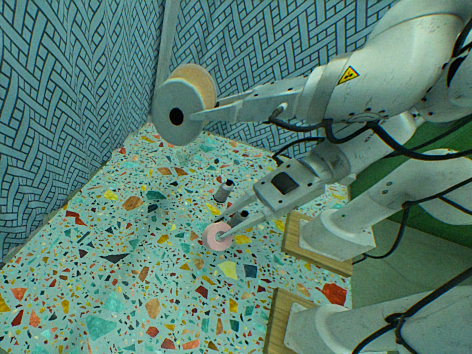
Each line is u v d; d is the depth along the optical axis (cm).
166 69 79.9
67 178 64.6
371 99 23.4
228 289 53.4
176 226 63.7
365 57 23.0
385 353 37.9
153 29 68.1
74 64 47.7
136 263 56.4
